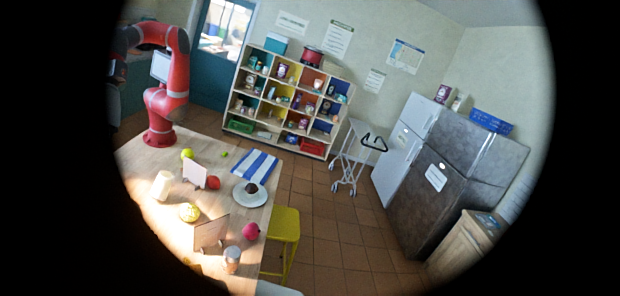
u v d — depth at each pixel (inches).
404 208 91.21
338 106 138.54
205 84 135.73
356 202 105.81
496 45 104.23
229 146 54.76
